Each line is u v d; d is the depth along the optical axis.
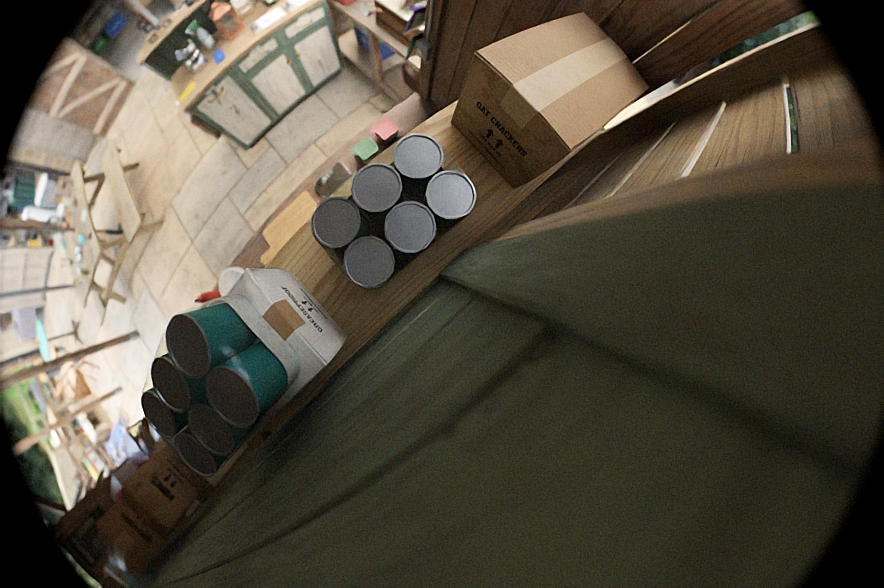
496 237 0.395
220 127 1.157
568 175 0.703
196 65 0.687
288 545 0.085
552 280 0.111
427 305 0.353
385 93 1.787
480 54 0.240
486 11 0.431
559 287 0.102
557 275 0.111
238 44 0.776
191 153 1.519
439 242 0.460
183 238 1.625
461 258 0.395
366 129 1.014
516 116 0.293
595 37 0.256
